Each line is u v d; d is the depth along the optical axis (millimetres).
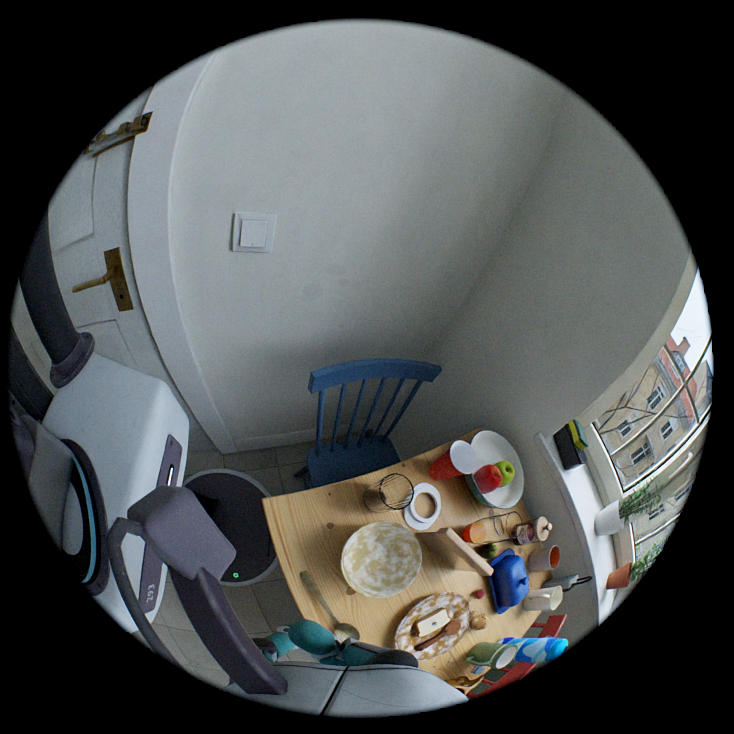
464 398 715
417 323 694
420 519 345
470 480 395
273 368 616
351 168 269
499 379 581
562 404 387
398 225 397
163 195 154
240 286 383
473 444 509
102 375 98
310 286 453
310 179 266
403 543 291
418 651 111
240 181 221
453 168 295
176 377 452
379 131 211
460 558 251
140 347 349
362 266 458
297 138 192
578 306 324
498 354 580
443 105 155
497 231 467
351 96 137
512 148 231
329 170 262
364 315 585
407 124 201
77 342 78
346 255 422
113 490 56
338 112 165
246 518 583
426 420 907
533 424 468
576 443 349
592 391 304
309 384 446
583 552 177
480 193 356
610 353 253
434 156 268
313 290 465
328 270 437
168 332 351
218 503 577
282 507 307
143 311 297
